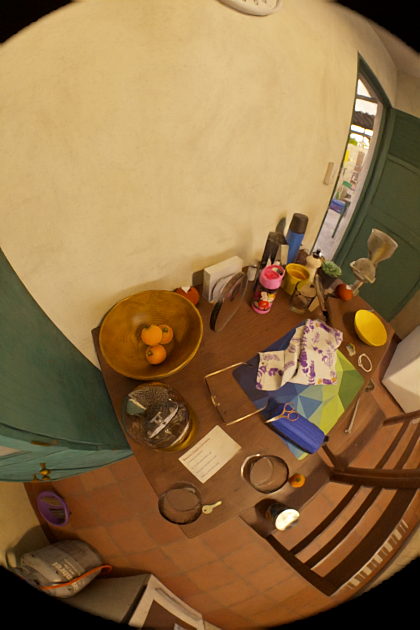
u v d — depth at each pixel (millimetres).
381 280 1305
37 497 461
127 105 232
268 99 330
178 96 260
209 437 396
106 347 455
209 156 415
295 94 330
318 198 787
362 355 536
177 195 458
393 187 861
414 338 1006
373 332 585
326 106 389
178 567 358
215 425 417
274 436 393
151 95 235
